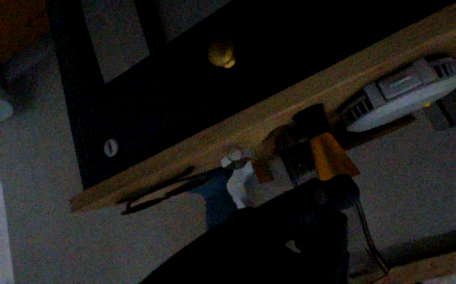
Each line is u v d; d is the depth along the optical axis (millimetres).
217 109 287
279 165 579
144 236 688
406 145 494
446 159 469
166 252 658
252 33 281
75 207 327
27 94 945
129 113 332
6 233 1927
